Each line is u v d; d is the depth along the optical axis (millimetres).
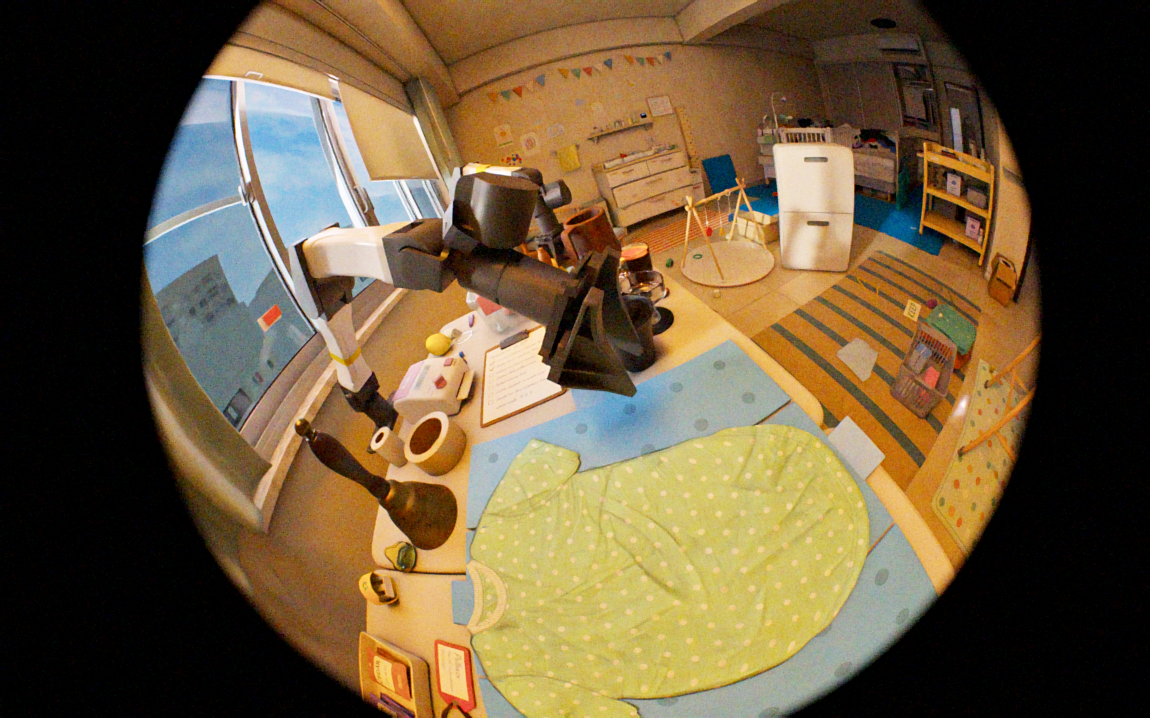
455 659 77
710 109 3041
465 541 224
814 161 1067
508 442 342
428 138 1619
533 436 340
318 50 325
